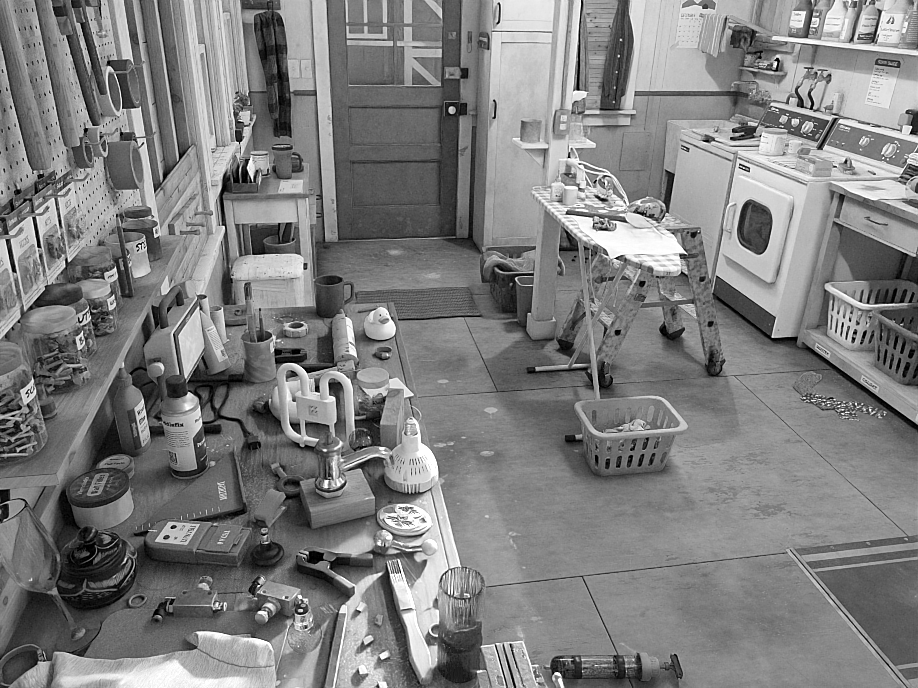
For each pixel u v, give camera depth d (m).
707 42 4.971
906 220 3.172
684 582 2.342
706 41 4.975
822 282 3.783
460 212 5.489
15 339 1.040
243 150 4.226
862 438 3.140
